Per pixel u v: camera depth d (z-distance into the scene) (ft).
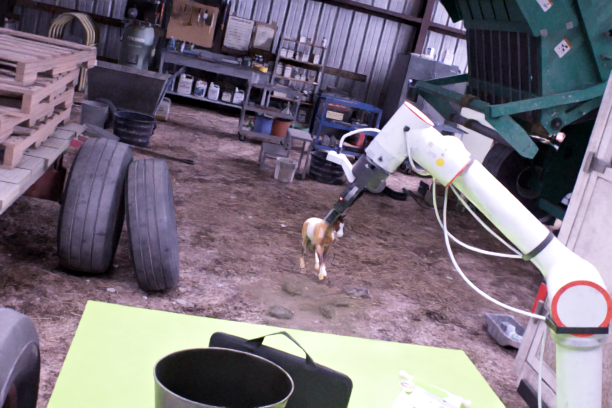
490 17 19.369
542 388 8.344
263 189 21.115
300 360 4.353
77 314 10.255
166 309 11.220
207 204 17.978
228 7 34.754
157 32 34.475
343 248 17.030
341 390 4.313
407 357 6.582
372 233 19.090
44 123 10.339
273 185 21.973
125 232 14.354
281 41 34.384
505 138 17.214
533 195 25.696
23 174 8.619
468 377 6.444
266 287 13.208
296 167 23.058
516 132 17.222
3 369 4.560
